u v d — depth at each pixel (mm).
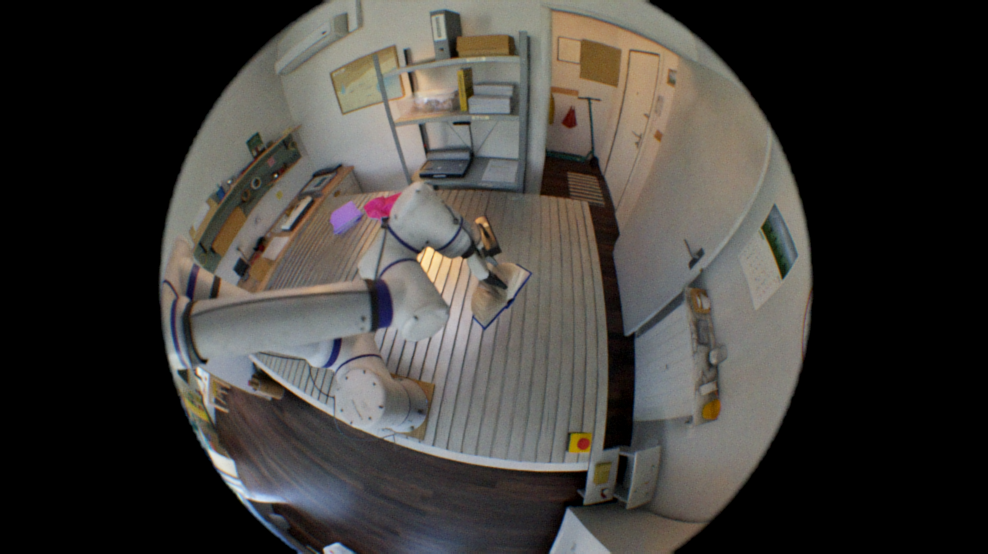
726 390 528
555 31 1483
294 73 740
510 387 728
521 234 1086
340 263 1074
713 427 509
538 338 814
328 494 990
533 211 1172
